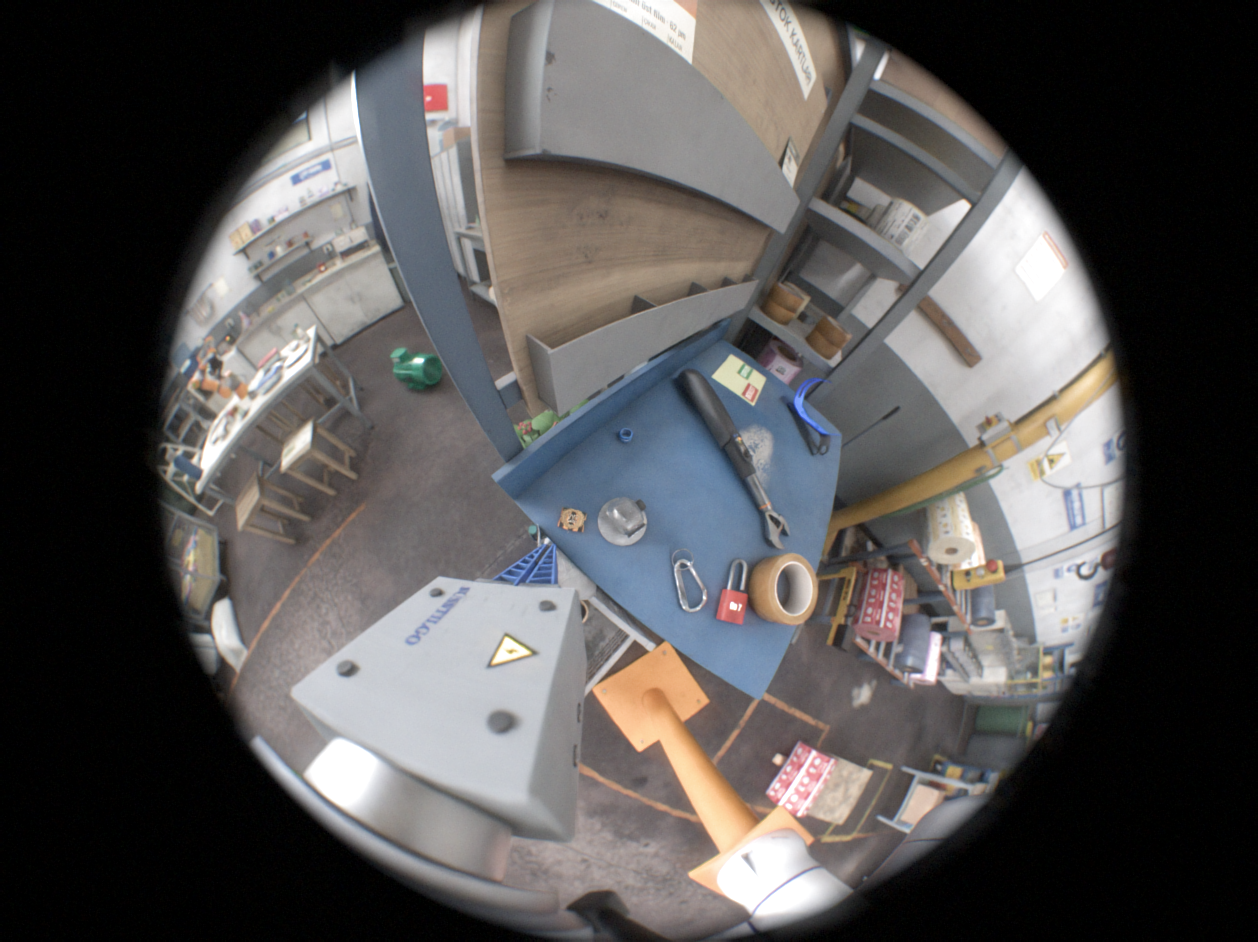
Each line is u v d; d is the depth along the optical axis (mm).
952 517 678
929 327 576
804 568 285
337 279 979
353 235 877
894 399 911
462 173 991
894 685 930
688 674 950
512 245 94
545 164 65
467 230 1335
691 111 52
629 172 97
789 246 707
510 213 78
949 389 632
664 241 180
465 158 882
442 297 92
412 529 995
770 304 542
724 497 372
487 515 1157
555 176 75
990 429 385
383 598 767
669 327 258
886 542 1420
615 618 560
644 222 145
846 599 849
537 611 77
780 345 686
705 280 302
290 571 534
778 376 682
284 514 649
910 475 1035
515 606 78
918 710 753
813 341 532
